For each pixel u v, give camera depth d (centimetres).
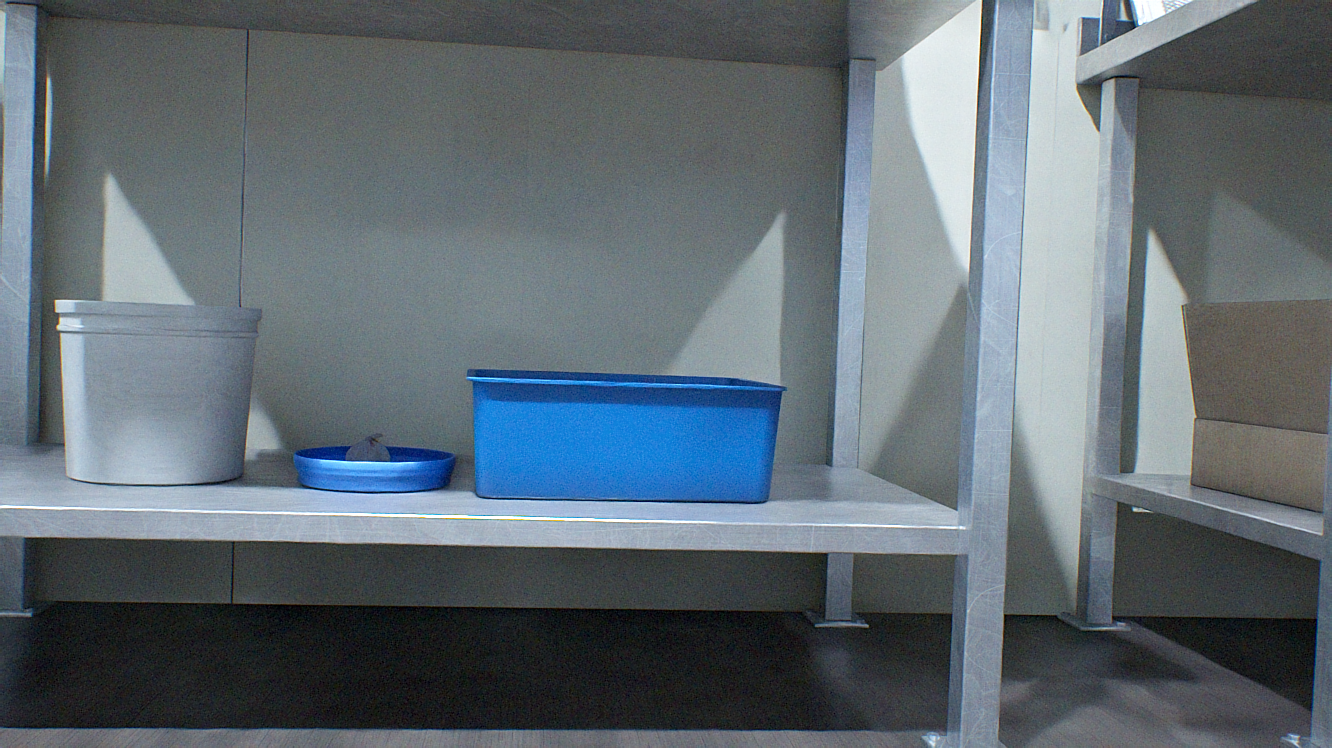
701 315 176.1
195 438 127.4
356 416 171.2
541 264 173.3
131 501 115.0
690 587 177.3
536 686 136.4
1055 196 181.4
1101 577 176.4
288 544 170.7
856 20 149.7
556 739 119.0
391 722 122.1
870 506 132.0
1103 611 176.6
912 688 141.5
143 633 152.4
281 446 170.2
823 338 178.2
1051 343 182.1
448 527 114.1
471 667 143.0
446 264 171.8
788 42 162.1
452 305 172.1
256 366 169.4
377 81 169.8
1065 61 180.8
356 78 169.5
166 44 166.5
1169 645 167.4
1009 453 116.9
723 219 175.9
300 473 130.1
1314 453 142.7
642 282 175.0
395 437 171.9
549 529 115.2
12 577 159.6
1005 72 115.5
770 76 176.0
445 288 171.9
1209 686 147.4
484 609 172.7
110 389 124.1
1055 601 183.6
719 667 147.2
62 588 167.6
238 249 168.6
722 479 129.3
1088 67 175.9
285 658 143.7
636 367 175.3
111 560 168.2
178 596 169.3
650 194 174.6
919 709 133.5
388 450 143.5
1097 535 176.1
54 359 166.4
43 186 161.6
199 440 127.8
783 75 176.2
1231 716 135.5
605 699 132.6
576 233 173.7
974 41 179.1
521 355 173.4
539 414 125.4
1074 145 181.4
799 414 178.2
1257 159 184.7
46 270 165.9
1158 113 182.7
